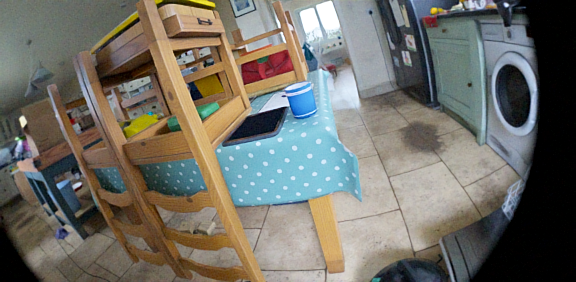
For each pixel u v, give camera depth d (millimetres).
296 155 544
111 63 648
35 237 1278
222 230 1252
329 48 5785
